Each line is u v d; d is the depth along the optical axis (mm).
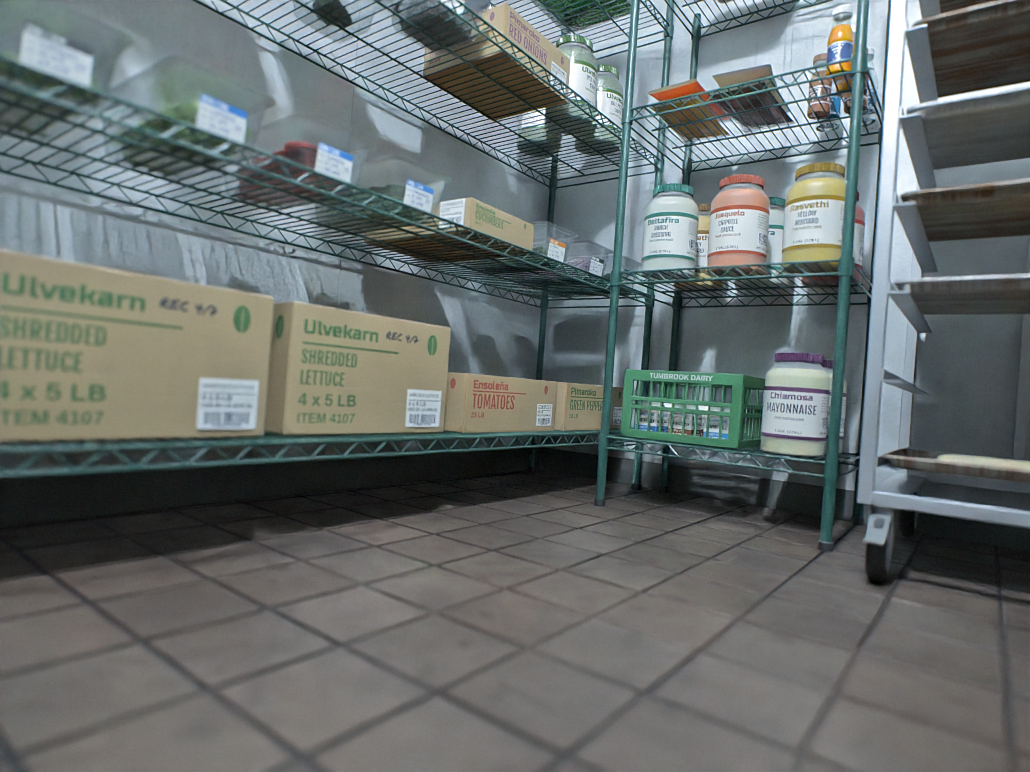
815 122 1727
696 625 877
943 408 1666
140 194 1269
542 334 2369
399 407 1312
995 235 1305
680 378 1670
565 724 591
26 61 774
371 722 571
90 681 602
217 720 553
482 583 995
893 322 1746
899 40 1160
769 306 1952
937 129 1199
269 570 980
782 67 1958
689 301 2085
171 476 1344
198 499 1394
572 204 2415
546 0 2059
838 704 668
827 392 1506
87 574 897
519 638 787
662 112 1682
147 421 911
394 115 1783
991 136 1209
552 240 1704
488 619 844
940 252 1685
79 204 1185
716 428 1635
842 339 1392
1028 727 643
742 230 1593
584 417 1902
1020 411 1542
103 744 505
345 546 1150
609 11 2068
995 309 1257
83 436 846
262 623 774
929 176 1430
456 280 2028
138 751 500
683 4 2170
